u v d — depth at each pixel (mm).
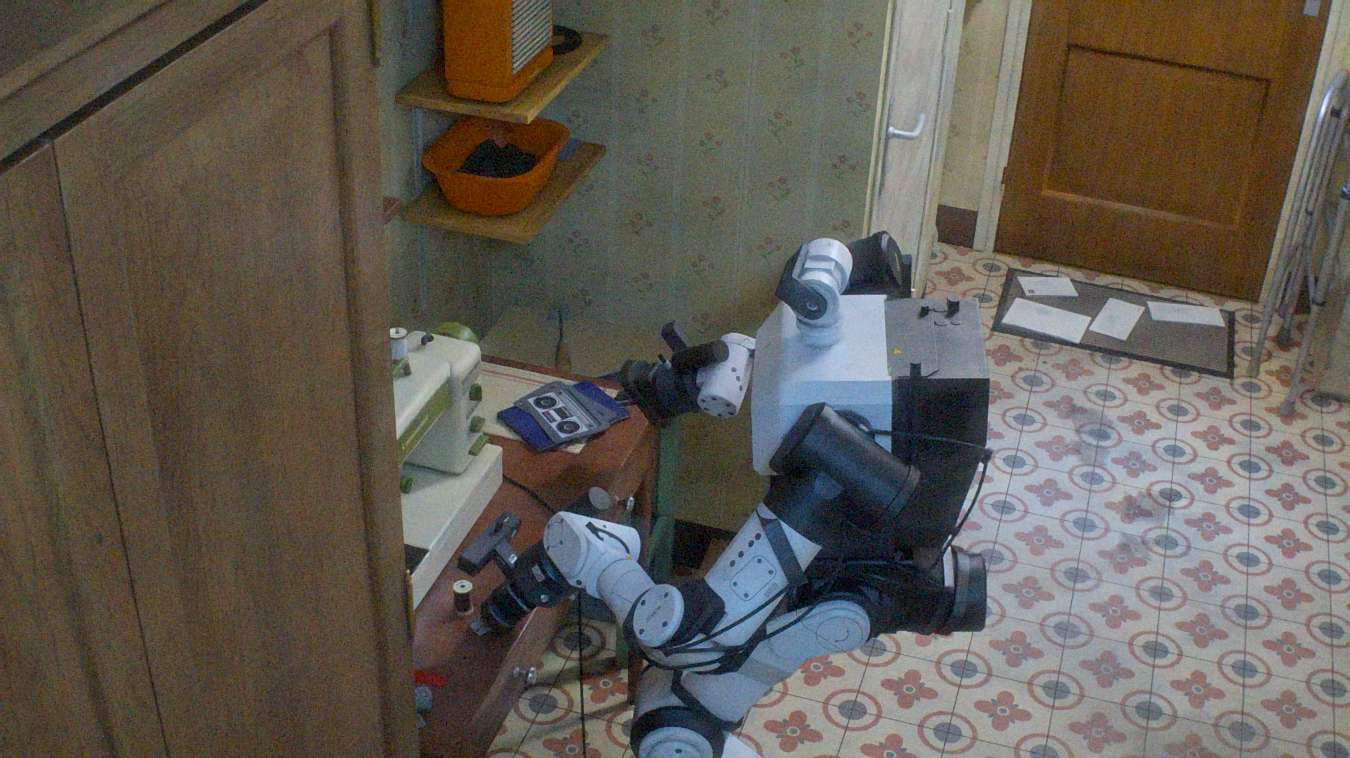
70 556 1160
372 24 1454
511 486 2600
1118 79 4535
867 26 2826
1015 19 4524
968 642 3433
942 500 2061
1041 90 4619
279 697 1558
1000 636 3452
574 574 2067
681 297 3246
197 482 1322
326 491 1573
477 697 2193
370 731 1810
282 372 1433
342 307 1533
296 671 1585
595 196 3186
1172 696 3305
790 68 2914
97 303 1127
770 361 2045
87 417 1143
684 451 3447
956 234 4946
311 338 1475
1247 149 4525
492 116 2690
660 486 3424
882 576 2181
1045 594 3575
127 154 1125
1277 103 4409
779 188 3050
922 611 2209
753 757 2533
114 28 1020
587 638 3401
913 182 3711
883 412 1958
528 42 2712
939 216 4933
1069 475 3964
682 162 3086
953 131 4773
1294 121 4419
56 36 975
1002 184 4801
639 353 3199
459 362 2401
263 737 1538
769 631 2232
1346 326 4172
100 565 1197
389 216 2342
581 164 3043
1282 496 3919
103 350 1146
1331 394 4309
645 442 2829
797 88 2931
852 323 2080
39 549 1120
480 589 2384
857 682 3318
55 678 1165
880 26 2818
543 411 2758
